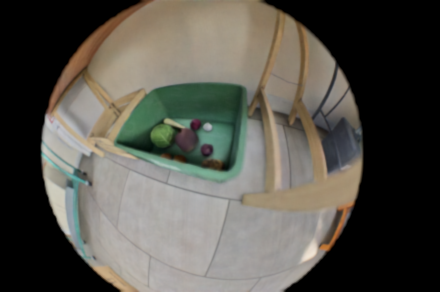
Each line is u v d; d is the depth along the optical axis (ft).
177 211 1.290
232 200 1.248
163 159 0.791
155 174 1.617
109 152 2.176
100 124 1.933
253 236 0.937
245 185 1.303
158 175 1.600
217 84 1.186
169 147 1.784
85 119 1.836
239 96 1.221
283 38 0.391
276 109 1.720
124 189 1.573
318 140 0.648
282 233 0.815
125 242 1.027
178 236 1.104
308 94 1.003
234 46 0.927
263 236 0.895
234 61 1.189
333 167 0.599
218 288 0.449
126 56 1.076
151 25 0.528
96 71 1.105
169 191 1.446
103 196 1.567
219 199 1.285
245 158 1.477
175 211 1.293
